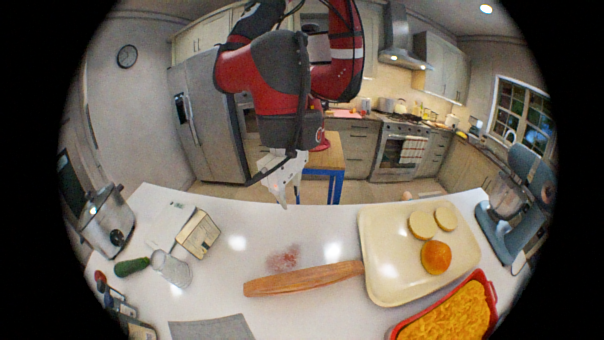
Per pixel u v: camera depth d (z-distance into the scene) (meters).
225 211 0.390
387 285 0.198
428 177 1.900
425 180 1.841
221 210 0.392
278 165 0.190
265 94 0.165
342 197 1.672
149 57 0.636
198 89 1.093
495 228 0.157
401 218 0.349
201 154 1.531
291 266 0.262
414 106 1.734
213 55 0.917
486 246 0.152
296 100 0.178
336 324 0.145
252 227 0.350
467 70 0.971
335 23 0.264
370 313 0.154
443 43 0.889
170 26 0.674
